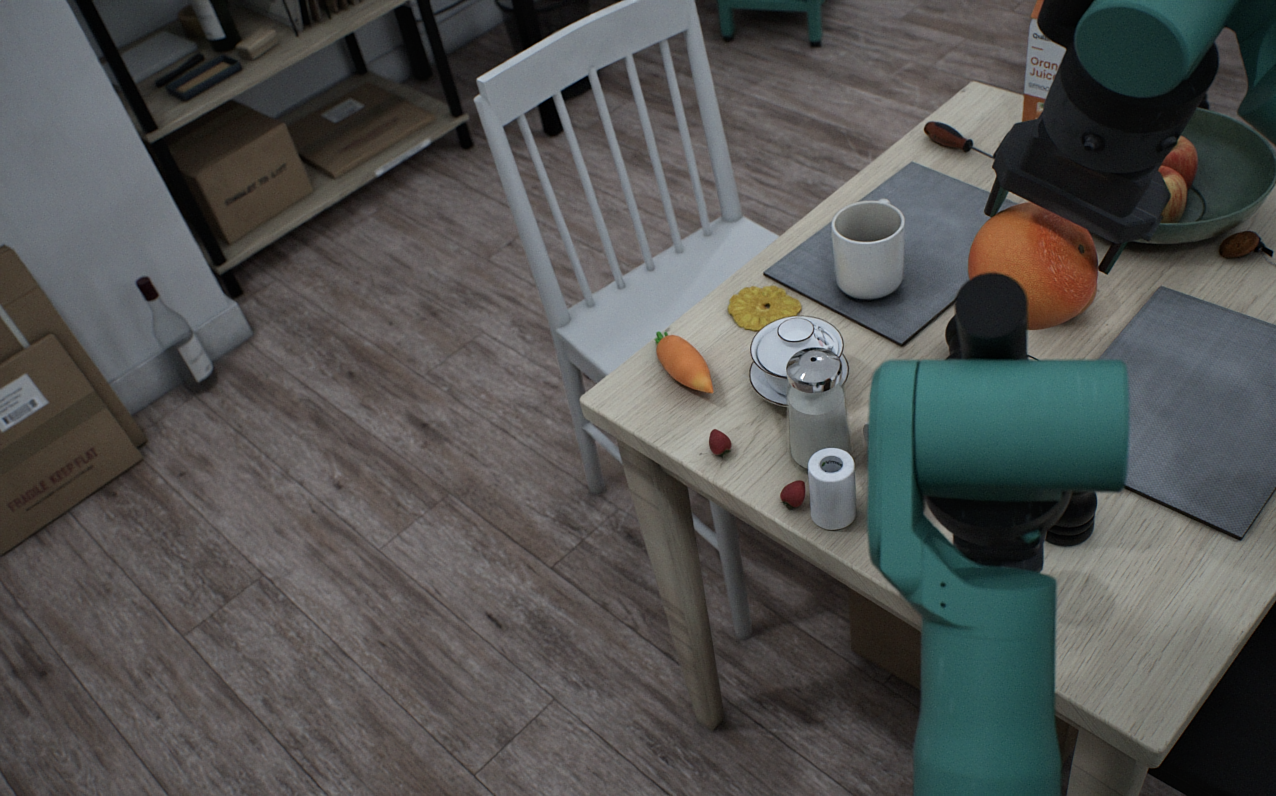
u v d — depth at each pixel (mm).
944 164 1550
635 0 1722
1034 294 867
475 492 2276
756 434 1258
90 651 2145
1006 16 3236
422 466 2349
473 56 3558
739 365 1338
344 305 2770
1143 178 774
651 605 2023
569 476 2268
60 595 2254
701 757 1807
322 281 2852
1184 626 1018
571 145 1769
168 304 2565
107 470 2446
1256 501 1091
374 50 3418
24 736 2033
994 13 3258
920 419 564
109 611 2206
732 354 1353
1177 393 1199
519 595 2083
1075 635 1029
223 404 2582
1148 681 987
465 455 2352
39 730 2037
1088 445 542
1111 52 654
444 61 3001
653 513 1447
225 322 2672
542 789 1811
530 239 1775
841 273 1348
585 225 2847
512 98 1665
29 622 2218
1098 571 1071
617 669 1943
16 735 2037
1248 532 1076
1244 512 1085
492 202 2981
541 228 2867
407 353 2608
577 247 2789
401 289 2779
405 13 3340
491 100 1641
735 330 1382
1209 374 1211
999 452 556
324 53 3306
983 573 599
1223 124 1415
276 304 2815
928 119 1630
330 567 2198
